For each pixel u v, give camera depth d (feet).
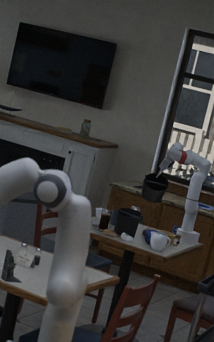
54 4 27.374
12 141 27.036
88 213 8.855
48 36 27.229
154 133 26.121
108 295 21.985
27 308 19.382
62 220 8.840
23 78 27.744
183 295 23.723
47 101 27.721
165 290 23.807
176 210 24.045
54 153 26.383
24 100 28.107
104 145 25.742
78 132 27.288
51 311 9.103
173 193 25.667
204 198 25.492
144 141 26.287
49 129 26.379
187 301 17.085
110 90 26.687
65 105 27.435
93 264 18.323
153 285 13.250
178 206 23.956
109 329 12.333
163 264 24.358
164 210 24.208
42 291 12.409
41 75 27.436
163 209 24.246
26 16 27.868
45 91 27.408
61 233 8.853
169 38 25.693
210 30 25.097
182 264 24.097
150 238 17.242
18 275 12.935
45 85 27.394
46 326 9.030
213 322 16.618
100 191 26.697
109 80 26.680
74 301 8.794
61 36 27.019
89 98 26.720
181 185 25.750
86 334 13.661
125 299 12.195
